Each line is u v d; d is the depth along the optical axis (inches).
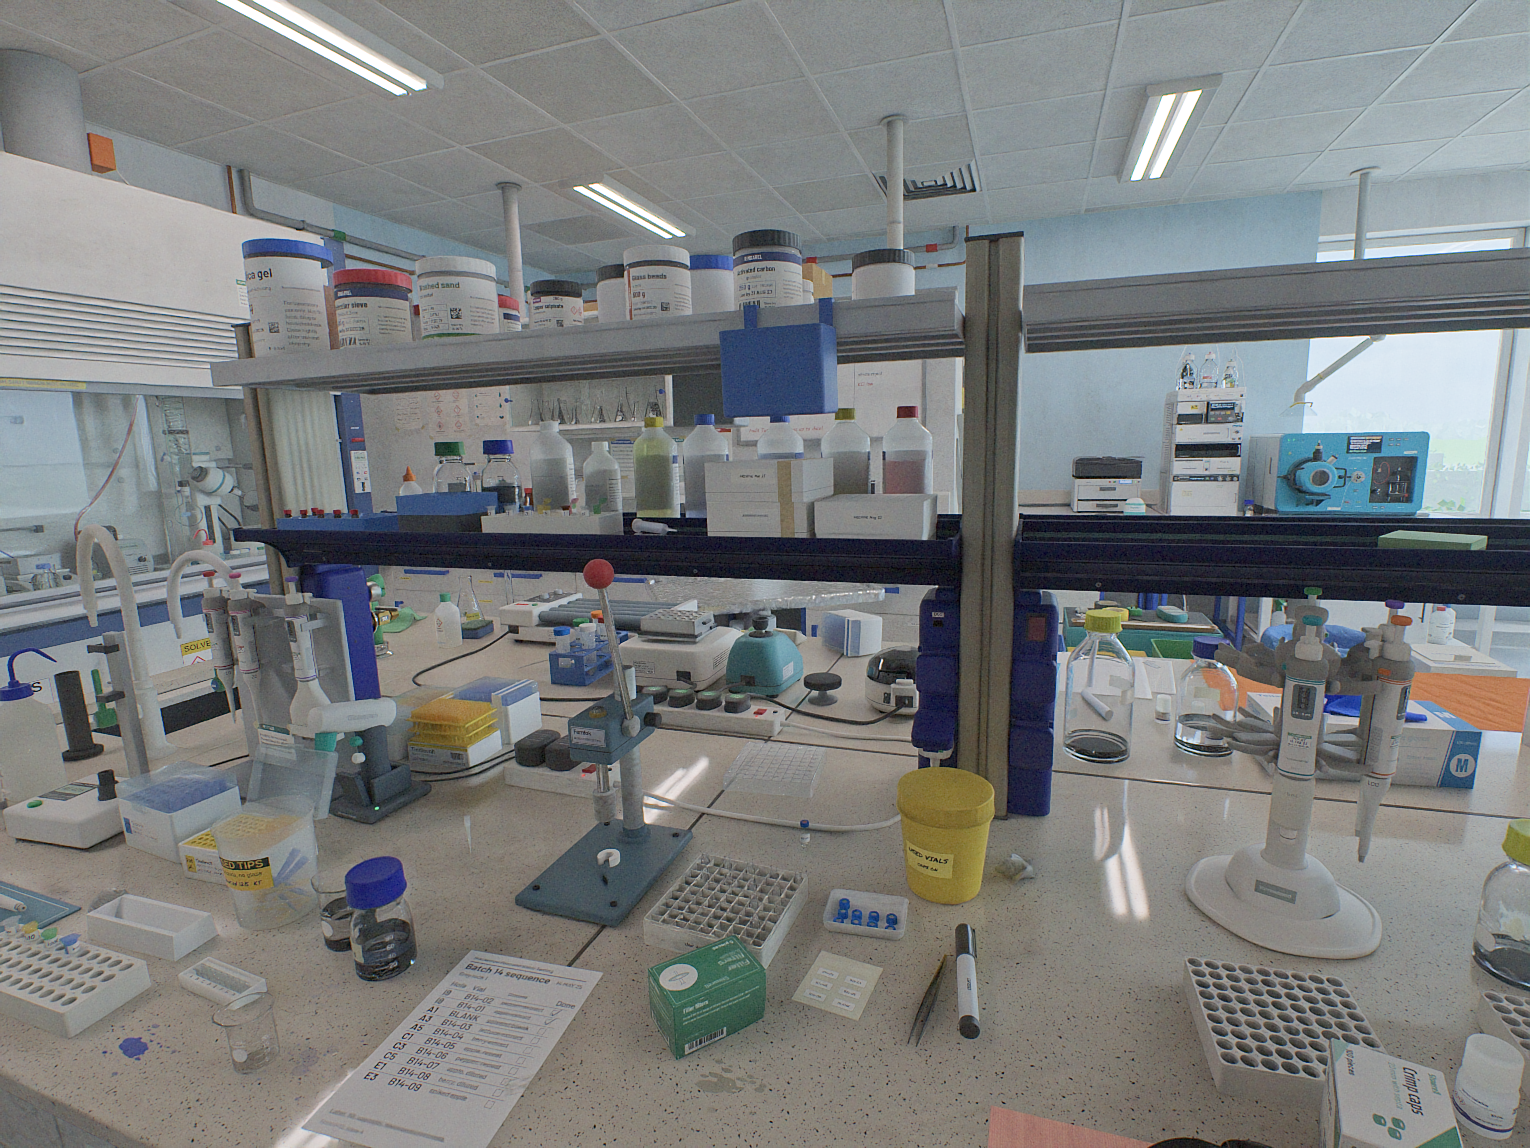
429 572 142.71
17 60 100.89
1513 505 177.23
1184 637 123.28
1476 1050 20.04
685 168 158.13
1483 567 27.01
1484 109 133.51
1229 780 42.02
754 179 165.99
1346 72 119.69
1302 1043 22.39
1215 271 28.17
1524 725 45.11
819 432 140.73
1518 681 56.31
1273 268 27.54
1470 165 162.45
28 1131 27.19
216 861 33.93
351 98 120.90
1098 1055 23.49
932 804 30.70
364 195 167.42
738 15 101.50
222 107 121.62
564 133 138.45
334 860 36.17
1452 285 25.84
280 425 51.39
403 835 38.47
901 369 133.75
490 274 43.04
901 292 39.94
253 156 142.70
